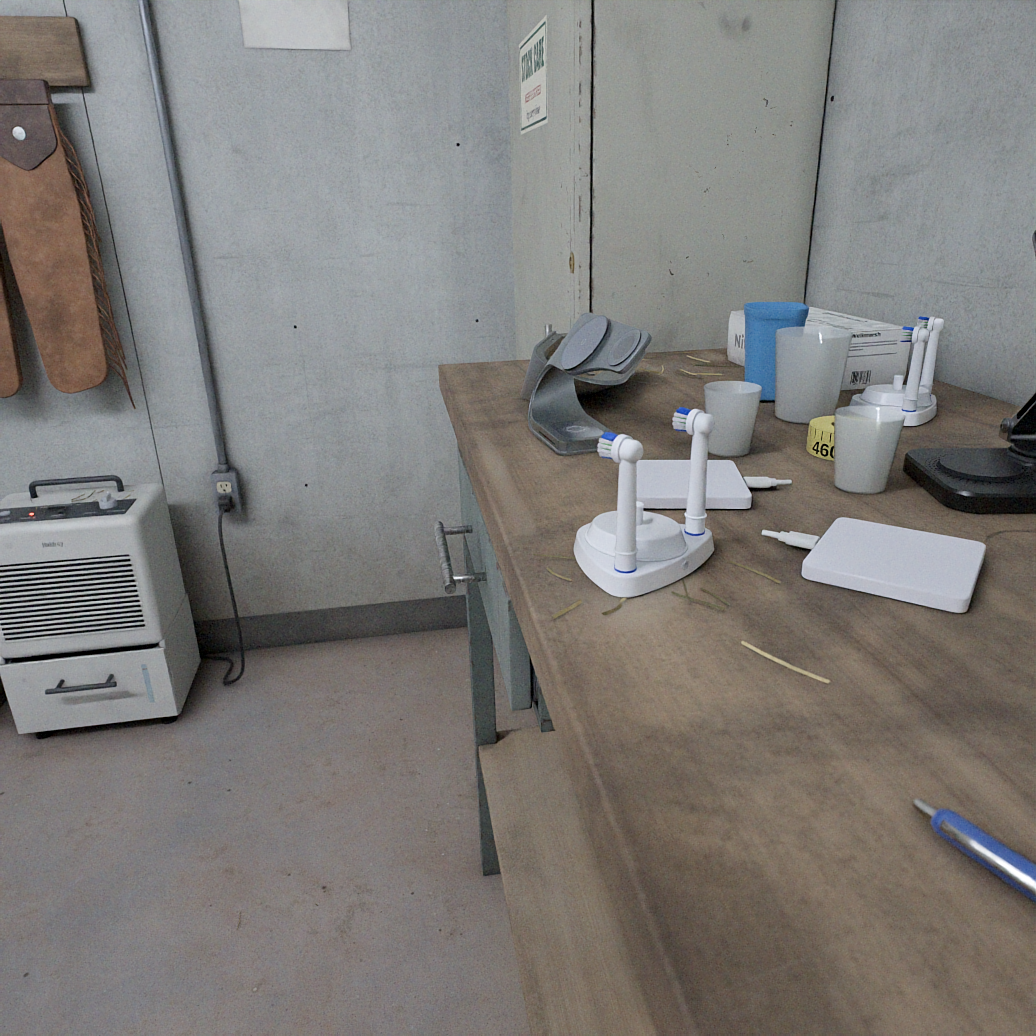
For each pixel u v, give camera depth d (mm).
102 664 1745
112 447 1897
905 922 252
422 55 1714
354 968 1249
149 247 1758
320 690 1959
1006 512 559
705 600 453
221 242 1778
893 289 1034
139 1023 1176
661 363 1084
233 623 2107
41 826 1554
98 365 1741
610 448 437
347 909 1353
